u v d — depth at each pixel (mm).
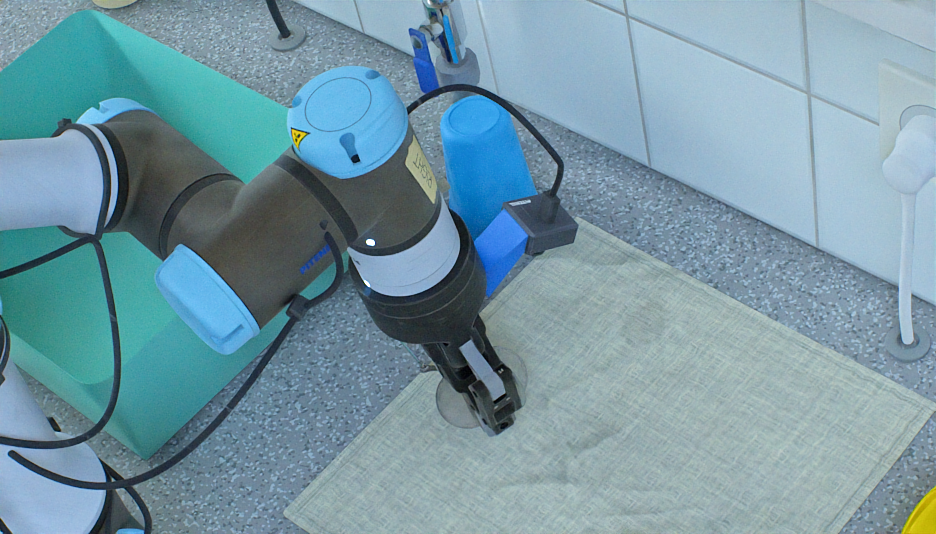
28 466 898
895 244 1198
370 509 1188
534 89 1384
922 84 1061
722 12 1161
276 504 1206
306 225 958
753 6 1134
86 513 948
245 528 1197
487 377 1090
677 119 1279
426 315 1063
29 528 931
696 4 1174
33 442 893
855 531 1109
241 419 1260
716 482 1152
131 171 996
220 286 942
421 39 1293
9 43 1598
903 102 1084
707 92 1232
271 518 1199
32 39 1595
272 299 959
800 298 1241
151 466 1246
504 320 1275
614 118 1335
